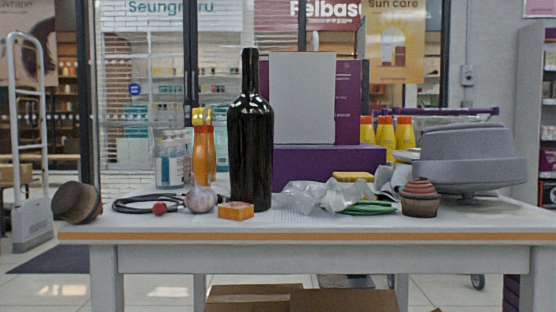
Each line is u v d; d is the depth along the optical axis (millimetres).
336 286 2208
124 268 621
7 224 3343
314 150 837
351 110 919
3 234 3199
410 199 622
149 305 1999
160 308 1967
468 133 655
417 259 618
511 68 3612
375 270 620
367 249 618
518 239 574
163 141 897
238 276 2384
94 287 613
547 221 599
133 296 2104
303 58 864
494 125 665
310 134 912
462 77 3577
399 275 1327
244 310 1094
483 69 3613
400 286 1330
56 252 2805
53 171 7685
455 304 2009
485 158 643
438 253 618
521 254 617
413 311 1934
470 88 3626
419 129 2819
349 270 620
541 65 3243
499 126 671
